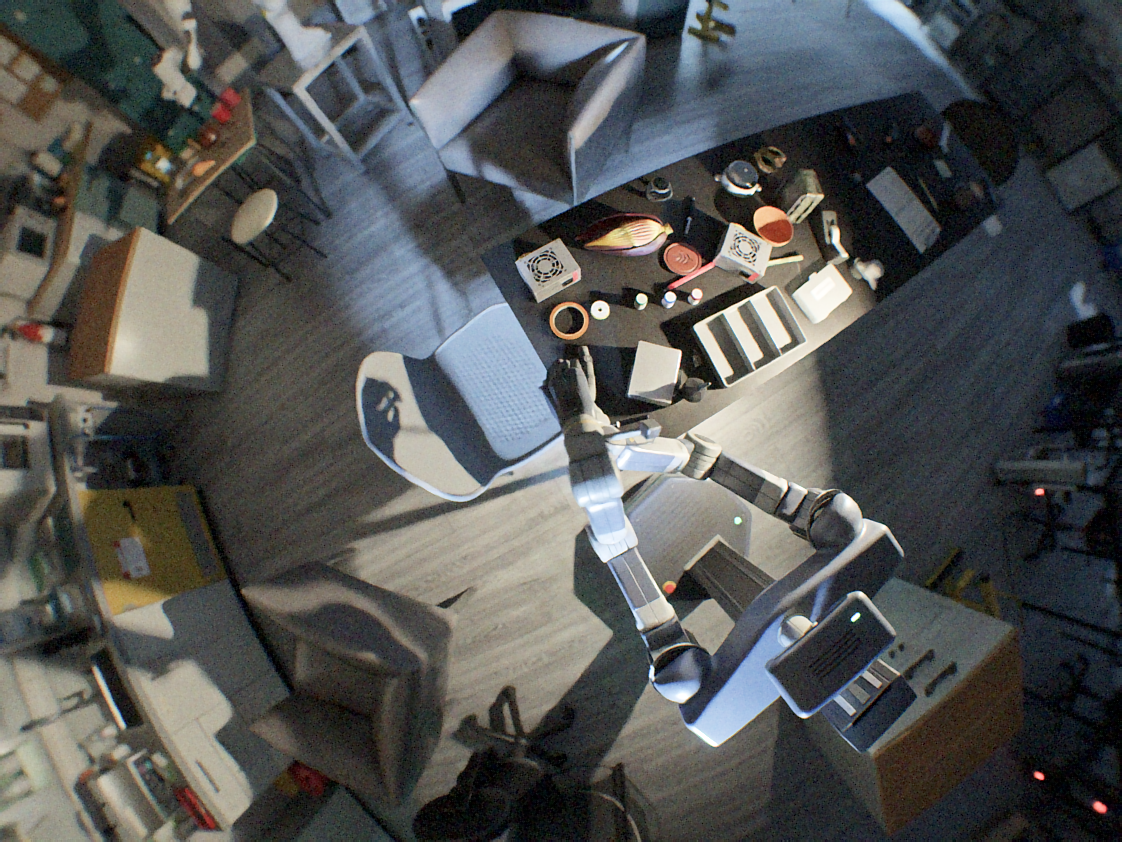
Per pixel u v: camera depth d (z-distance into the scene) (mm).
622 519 615
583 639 1551
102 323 1041
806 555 1519
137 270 1119
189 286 1474
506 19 1105
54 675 652
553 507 1616
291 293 1807
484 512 1631
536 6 1716
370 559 1642
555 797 1047
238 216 1390
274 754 1143
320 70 1152
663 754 1458
